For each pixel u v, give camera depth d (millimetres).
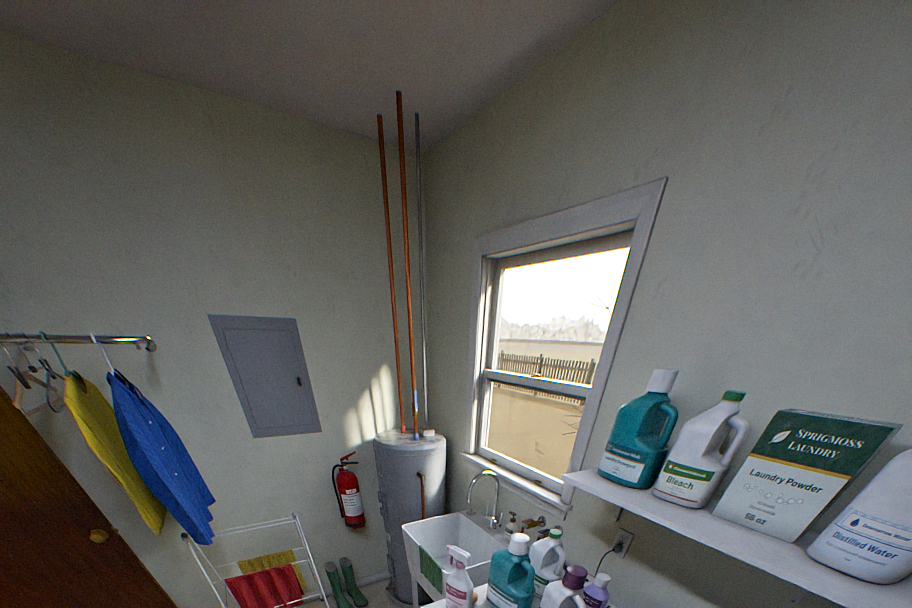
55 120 1047
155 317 1389
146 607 1939
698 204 786
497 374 1610
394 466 1876
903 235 578
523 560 1031
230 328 1518
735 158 713
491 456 1867
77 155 1098
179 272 1350
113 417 1390
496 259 1425
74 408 1107
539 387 1416
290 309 1584
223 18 872
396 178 1503
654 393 863
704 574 1050
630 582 1299
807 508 698
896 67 536
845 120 589
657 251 883
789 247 690
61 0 840
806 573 646
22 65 976
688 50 720
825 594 613
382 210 1542
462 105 1171
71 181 1120
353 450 2134
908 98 536
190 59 1013
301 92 1137
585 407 1259
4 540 1465
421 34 897
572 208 1018
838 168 611
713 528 789
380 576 2890
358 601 2603
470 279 1506
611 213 935
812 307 690
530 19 842
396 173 1493
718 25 675
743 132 692
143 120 1120
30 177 1080
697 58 713
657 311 927
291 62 1009
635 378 1035
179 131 1165
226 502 1941
